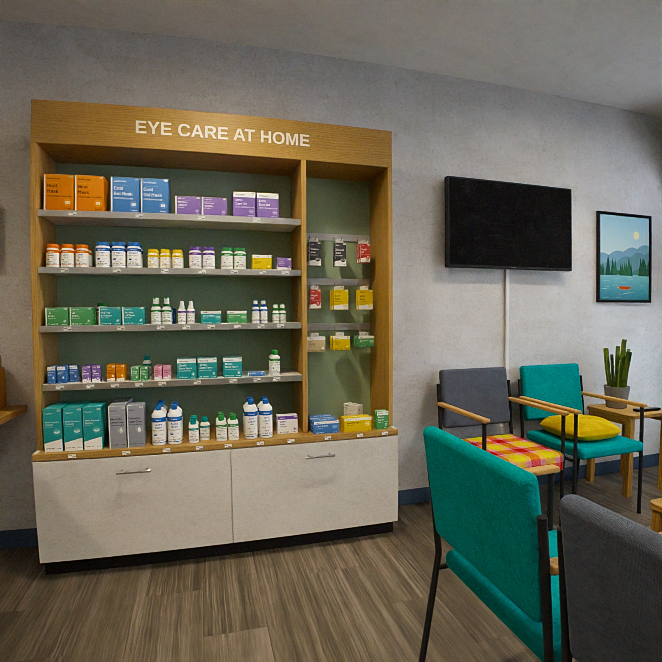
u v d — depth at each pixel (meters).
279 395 2.566
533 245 2.920
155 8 2.117
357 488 2.327
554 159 3.036
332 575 2.046
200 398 2.449
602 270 3.166
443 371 2.753
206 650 1.558
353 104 2.637
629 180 3.228
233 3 2.103
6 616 1.692
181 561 2.158
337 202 2.615
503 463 1.022
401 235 2.749
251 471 2.176
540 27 2.274
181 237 2.391
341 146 2.316
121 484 2.018
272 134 2.219
